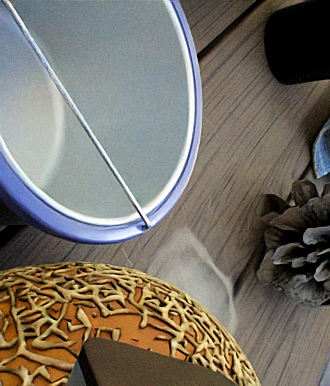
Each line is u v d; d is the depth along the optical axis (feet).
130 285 0.570
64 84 0.942
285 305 1.524
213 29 1.342
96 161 0.879
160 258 1.140
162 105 0.824
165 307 0.554
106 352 0.213
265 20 1.541
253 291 1.404
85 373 0.197
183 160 0.769
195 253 1.231
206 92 1.303
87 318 0.500
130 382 0.196
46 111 0.935
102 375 0.192
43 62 0.580
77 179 0.880
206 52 1.334
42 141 0.925
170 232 1.170
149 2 0.775
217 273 1.287
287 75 1.535
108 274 0.580
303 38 1.452
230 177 1.358
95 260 1.004
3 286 0.559
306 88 1.711
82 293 0.536
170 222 1.172
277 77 1.557
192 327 0.554
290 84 1.587
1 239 0.878
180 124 0.797
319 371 1.650
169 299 0.584
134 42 0.829
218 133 1.331
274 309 1.477
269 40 1.513
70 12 0.845
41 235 0.916
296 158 1.632
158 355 0.233
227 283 1.316
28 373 0.452
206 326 0.587
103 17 0.828
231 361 0.572
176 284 1.171
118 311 0.518
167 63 0.810
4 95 0.875
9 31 0.890
